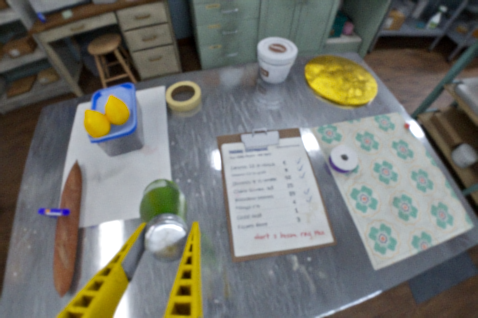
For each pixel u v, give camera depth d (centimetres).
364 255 43.6
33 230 45.8
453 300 108.7
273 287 41.1
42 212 46.1
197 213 48.7
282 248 44.4
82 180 52.5
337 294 40.0
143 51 171.3
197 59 219.7
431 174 52.8
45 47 142.5
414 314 106.9
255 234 45.9
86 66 212.6
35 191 51.0
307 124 61.0
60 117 63.7
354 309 111.0
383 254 43.4
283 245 44.7
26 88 187.4
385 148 57.0
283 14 162.7
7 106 187.4
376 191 50.7
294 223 47.0
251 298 40.2
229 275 42.3
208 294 40.5
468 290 110.8
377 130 60.1
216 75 71.4
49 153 56.9
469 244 43.2
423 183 51.6
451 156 142.4
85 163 55.0
